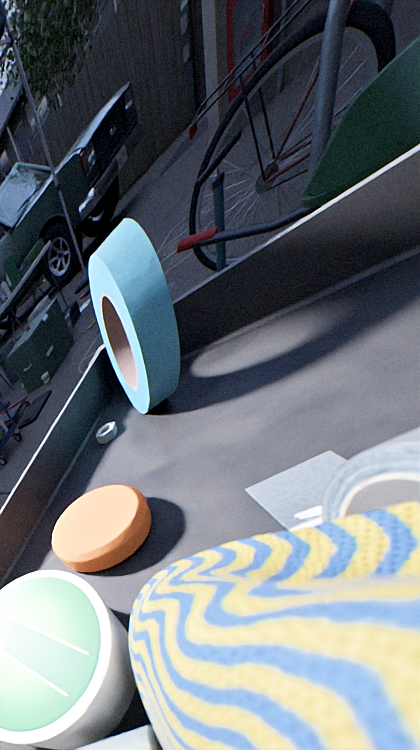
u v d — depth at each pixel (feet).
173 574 0.304
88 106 15.952
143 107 15.144
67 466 0.981
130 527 0.570
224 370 0.707
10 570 0.922
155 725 0.261
